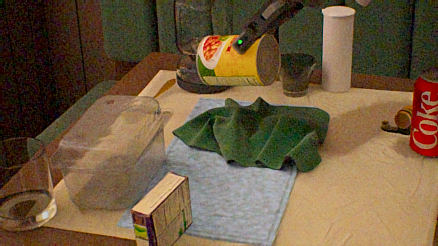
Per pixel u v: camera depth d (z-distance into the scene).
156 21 2.123
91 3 2.379
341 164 1.165
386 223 1.030
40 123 2.528
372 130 1.252
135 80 1.457
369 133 1.244
